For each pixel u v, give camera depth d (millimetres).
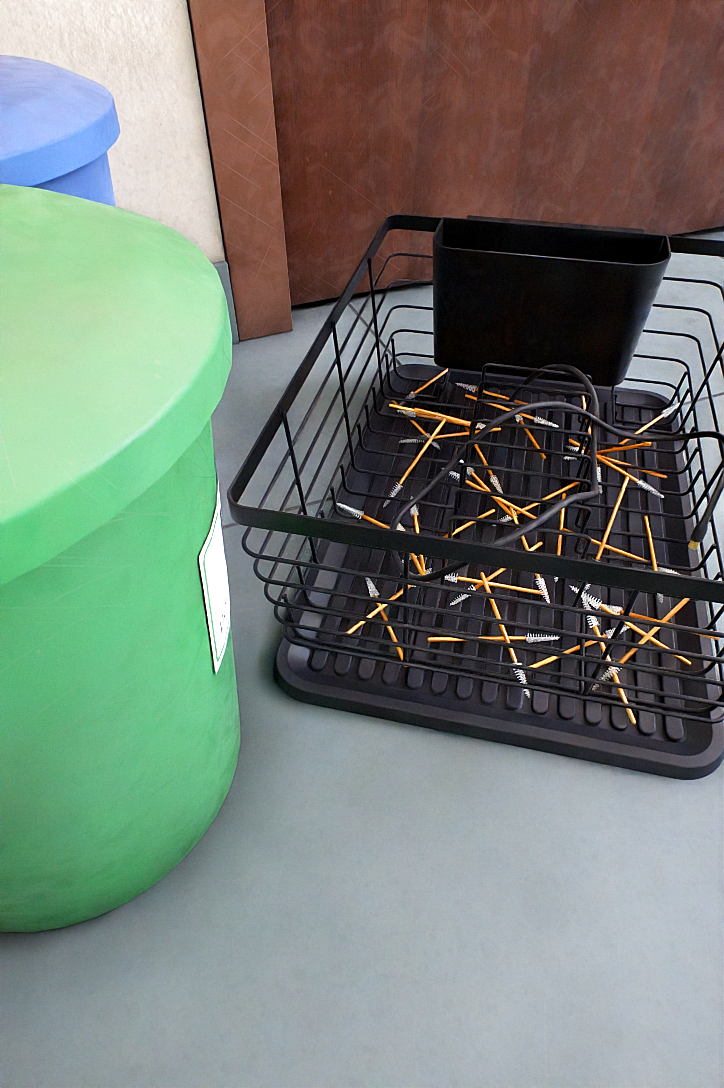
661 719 466
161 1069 334
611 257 652
